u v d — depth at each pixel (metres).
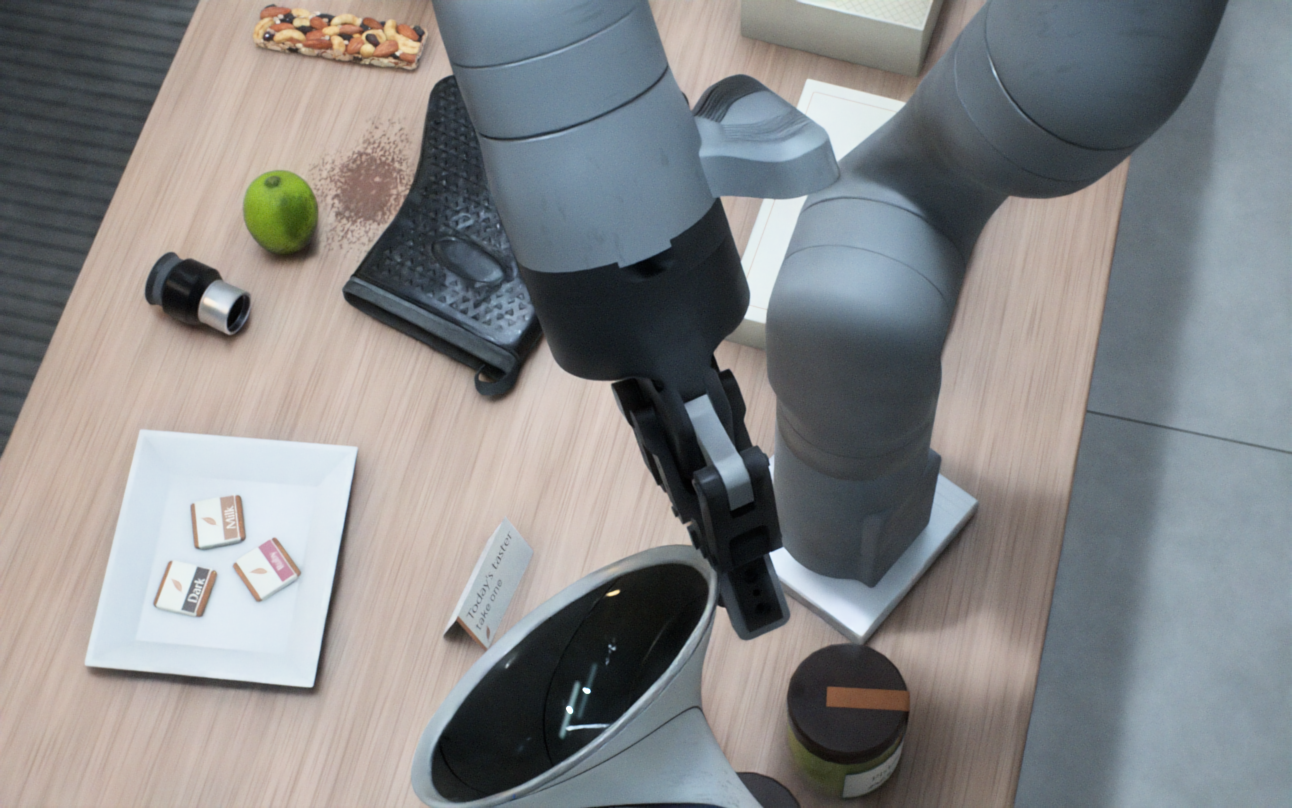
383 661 1.340
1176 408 2.296
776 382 1.151
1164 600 2.195
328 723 1.322
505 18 0.676
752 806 0.827
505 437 1.409
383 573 1.367
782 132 0.717
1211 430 2.283
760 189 0.721
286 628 1.348
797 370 1.119
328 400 1.426
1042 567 1.352
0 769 1.315
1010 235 1.466
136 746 1.319
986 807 1.282
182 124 1.535
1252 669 2.157
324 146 1.521
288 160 1.517
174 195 1.507
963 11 1.556
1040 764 2.120
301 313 1.458
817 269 1.061
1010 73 0.880
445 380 1.430
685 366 0.734
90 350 1.451
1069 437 1.394
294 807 1.298
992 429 1.398
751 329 1.411
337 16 1.558
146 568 1.368
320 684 1.334
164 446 1.399
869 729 1.211
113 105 2.534
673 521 1.376
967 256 1.102
